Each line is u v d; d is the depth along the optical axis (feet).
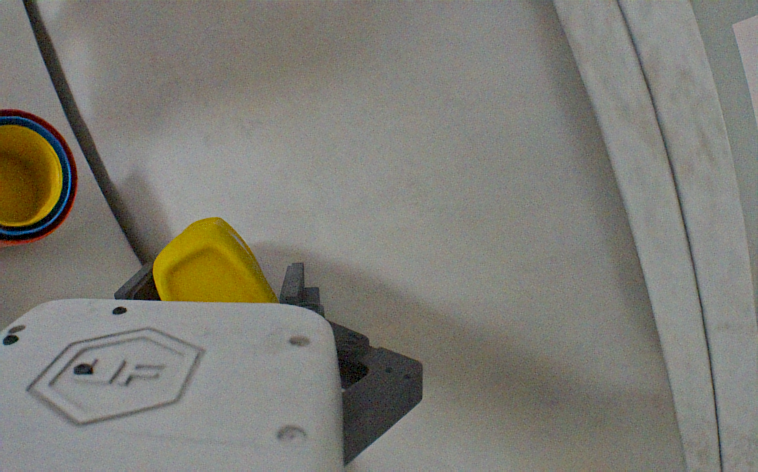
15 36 0.982
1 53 0.937
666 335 0.436
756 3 0.440
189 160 1.037
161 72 0.972
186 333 0.334
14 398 0.208
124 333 0.320
